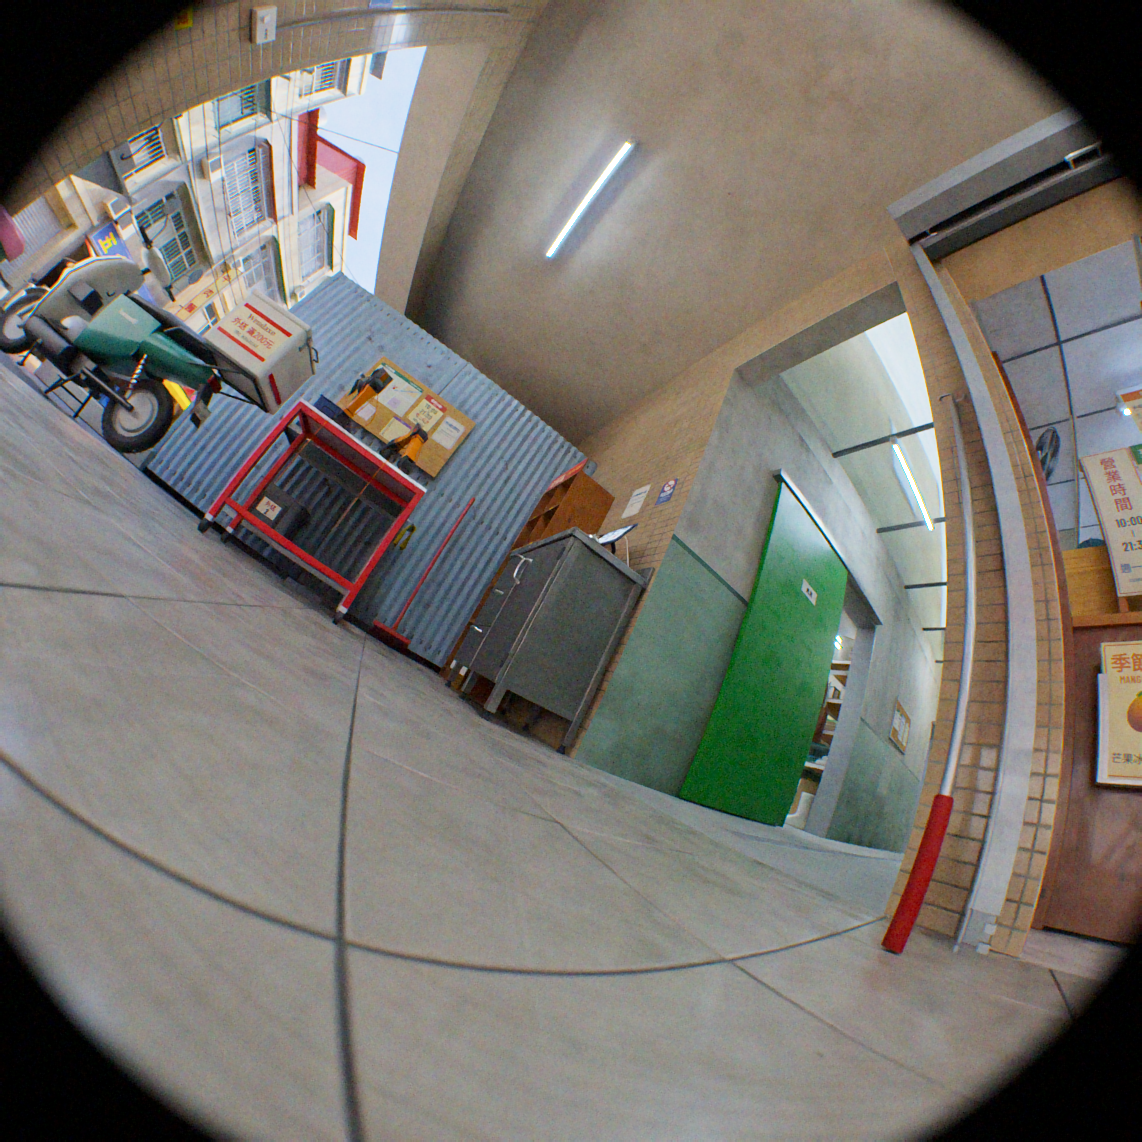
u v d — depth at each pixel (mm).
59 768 73
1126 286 633
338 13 498
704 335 2873
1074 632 671
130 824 84
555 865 316
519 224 2579
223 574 811
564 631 1572
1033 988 135
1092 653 597
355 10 525
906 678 3740
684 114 1450
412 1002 93
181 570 524
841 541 2928
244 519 1810
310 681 492
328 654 798
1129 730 401
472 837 298
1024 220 731
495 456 3124
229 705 251
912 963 233
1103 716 478
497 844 308
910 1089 62
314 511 2392
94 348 1007
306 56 586
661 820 845
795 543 2391
